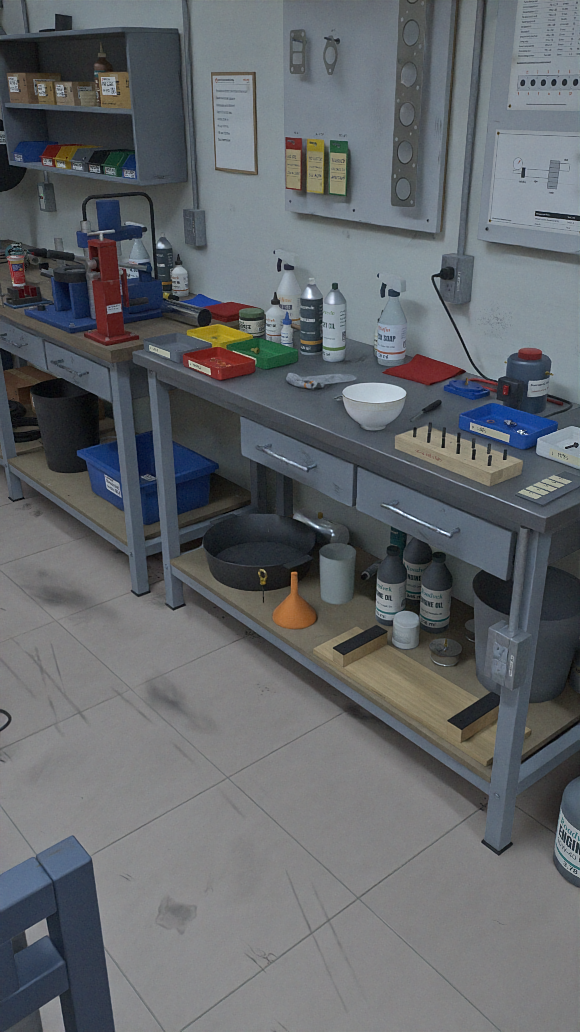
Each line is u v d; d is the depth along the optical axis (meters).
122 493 3.249
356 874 2.045
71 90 3.400
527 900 1.981
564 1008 1.757
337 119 2.553
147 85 3.031
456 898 1.986
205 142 3.115
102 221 2.913
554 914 1.948
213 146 3.087
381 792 2.276
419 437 1.954
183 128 3.167
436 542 1.954
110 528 3.184
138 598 3.135
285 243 2.940
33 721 2.541
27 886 0.809
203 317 2.987
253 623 2.677
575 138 2.013
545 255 2.200
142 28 2.956
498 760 2.000
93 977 0.894
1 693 2.658
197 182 3.218
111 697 2.635
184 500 3.264
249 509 3.358
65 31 3.179
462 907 1.964
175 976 1.822
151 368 2.638
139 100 3.030
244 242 3.107
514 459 1.837
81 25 3.508
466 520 1.864
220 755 2.405
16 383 4.421
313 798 2.259
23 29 3.866
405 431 2.072
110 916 1.951
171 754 2.410
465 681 2.362
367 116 2.464
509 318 2.336
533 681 2.239
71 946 0.859
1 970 0.811
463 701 2.258
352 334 2.816
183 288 3.351
